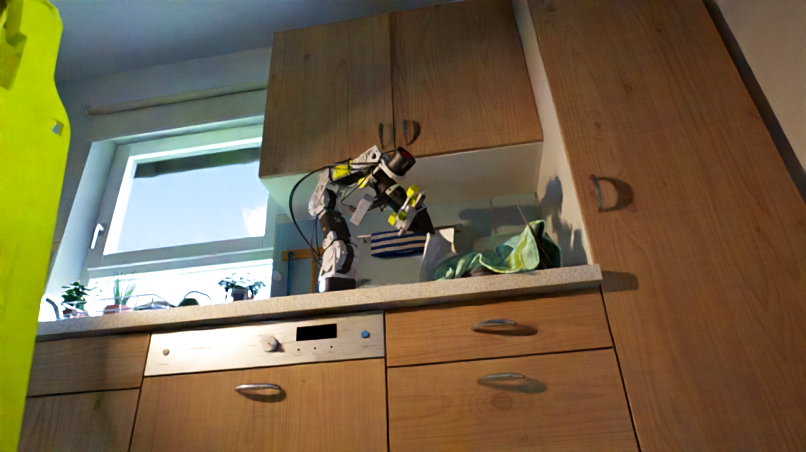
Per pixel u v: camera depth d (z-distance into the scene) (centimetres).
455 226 183.2
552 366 104.7
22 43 44.6
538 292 113.2
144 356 121.2
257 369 115.0
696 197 117.0
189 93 238.3
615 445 96.0
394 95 177.9
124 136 237.2
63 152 42.9
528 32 163.1
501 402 103.1
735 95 128.3
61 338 127.7
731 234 111.5
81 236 228.2
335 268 129.4
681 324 104.3
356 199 187.4
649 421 96.9
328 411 108.0
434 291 112.7
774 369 97.5
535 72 159.7
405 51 187.2
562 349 106.0
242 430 109.1
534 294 112.6
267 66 247.2
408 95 176.8
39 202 38.9
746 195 115.2
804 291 103.3
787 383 95.9
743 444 92.5
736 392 96.7
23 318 34.2
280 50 198.9
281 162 172.0
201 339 120.6
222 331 120.7
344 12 237.7
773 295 103.9
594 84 137.3
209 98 240.3
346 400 108.5
